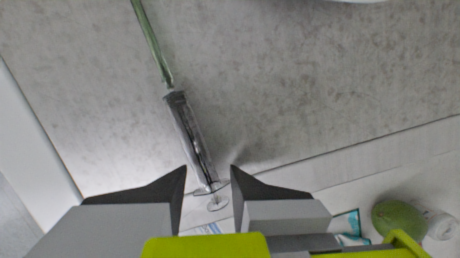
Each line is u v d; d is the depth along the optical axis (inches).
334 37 5.14
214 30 4.79
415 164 11.23
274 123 5.60
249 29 4.87
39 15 4.34
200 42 4.83
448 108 6.08
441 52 5.57
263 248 2.03
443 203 12.27
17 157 5.10
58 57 4.59
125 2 4.44
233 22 4.79
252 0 4.70
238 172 4.88
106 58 4.70
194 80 5.05
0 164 5.10
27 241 47.37
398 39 5.34
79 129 5.08
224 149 5.65
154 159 5.51
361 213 11.78
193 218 6.16
